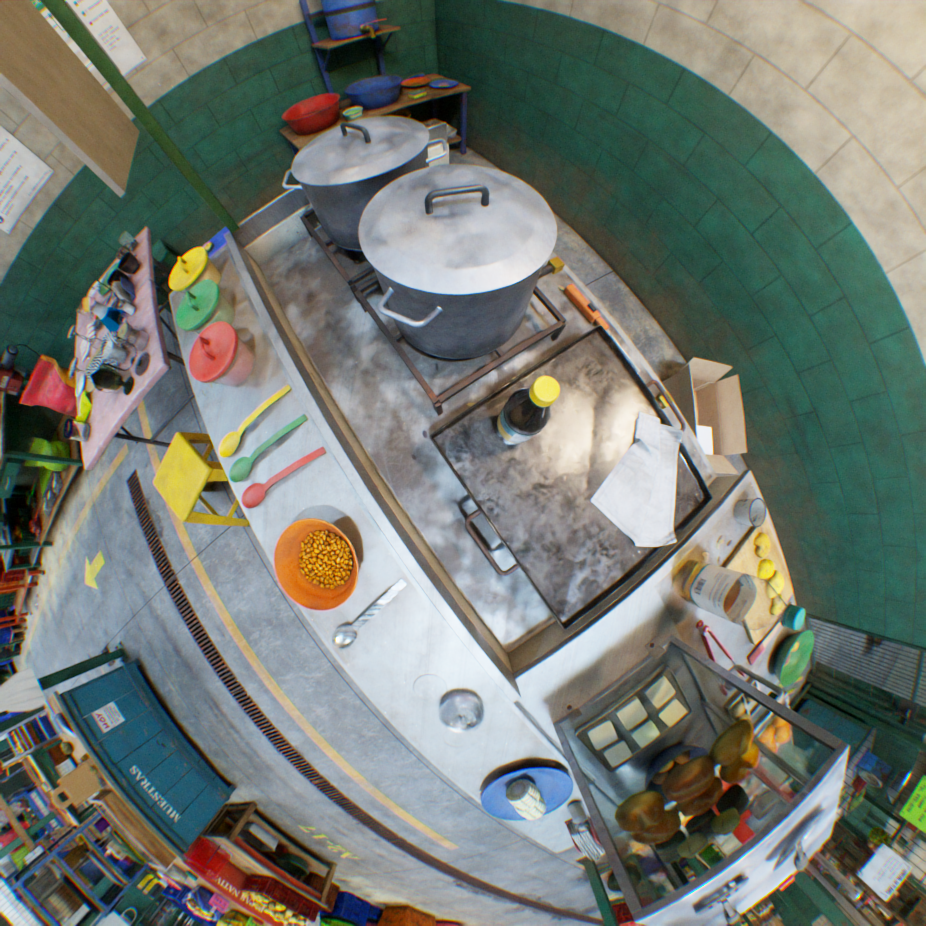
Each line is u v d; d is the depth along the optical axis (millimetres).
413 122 414
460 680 473
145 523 1414
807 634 439
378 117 417
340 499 504
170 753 979
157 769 795
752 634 473
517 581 610
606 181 1097
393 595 480
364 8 413
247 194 1351
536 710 488
